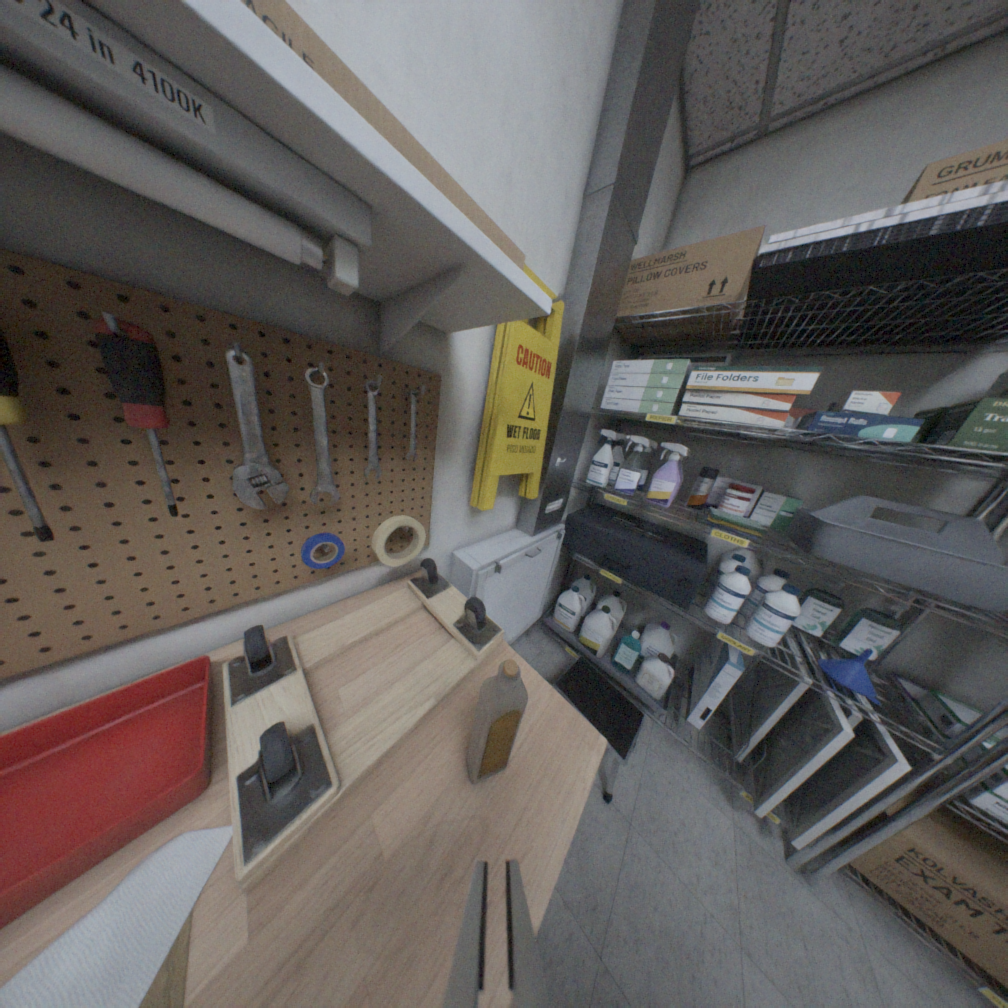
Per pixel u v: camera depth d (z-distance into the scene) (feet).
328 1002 0.551
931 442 1.832
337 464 1.354
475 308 1.165
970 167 1.527
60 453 0.742
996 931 1.754
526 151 1.598
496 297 1.022
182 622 1.133
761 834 2.684
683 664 4.271
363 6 0.910
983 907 1.782
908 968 2.017
